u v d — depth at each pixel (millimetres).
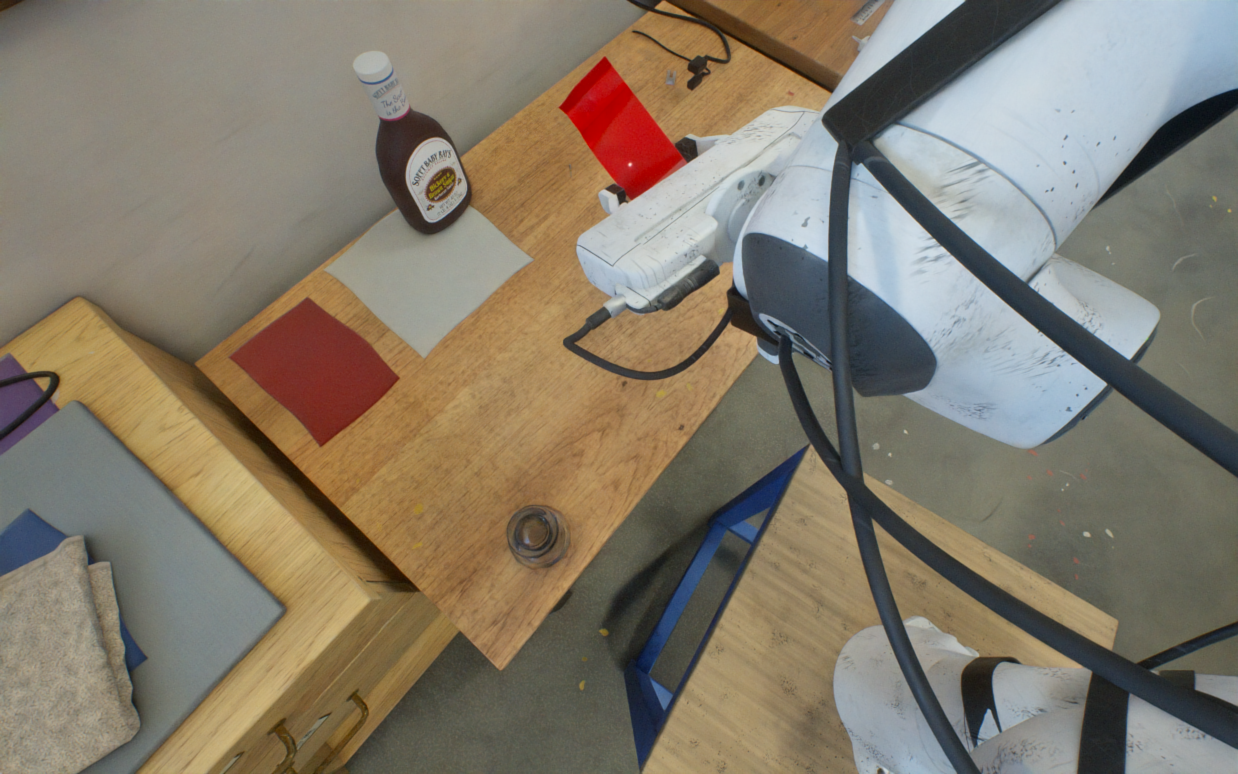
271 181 692
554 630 1251
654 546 1332
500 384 686
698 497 1384
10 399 543
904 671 141
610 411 677
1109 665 95
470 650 1228
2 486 498
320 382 678
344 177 774
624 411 677
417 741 1156
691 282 311
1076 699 360
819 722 571
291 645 466
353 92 706
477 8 777
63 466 507
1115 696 295
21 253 533
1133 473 1450
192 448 530
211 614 462
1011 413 202
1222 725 83
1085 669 370
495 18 813
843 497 667
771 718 571
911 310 154
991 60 140
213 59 561
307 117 677
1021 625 107
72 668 425
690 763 553
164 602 465
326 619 475
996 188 144
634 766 1152
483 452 650
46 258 552
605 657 1232
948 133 144
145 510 494
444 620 1163
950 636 534
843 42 956
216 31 548
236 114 610
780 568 631
